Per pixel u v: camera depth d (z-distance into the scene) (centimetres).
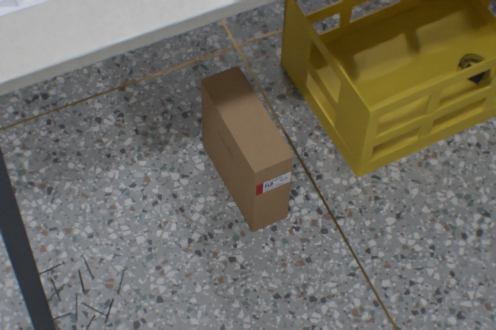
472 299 202.0
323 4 235.9
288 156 191.9
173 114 221.2
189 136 218.6
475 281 203.8
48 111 221.0
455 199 212.5
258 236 207.7
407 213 210.8
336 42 229.9
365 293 202.2
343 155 216.2
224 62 227.8
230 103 197.2
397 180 214.4
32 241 206.4
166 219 209.2
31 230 207.6
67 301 200.4
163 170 214.6
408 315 200.2
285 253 206.1
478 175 215.3
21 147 216.7
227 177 208.7
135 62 227.4
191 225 208.7
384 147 217.2
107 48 132.4
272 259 205.4
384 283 203.3
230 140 196.6
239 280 203.1
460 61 224.9
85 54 131.6
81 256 205.0
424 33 231.5
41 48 131.7
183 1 135.6
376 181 214.2
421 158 217.0
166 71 226.4
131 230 207.9
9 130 218.6
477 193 213.2
